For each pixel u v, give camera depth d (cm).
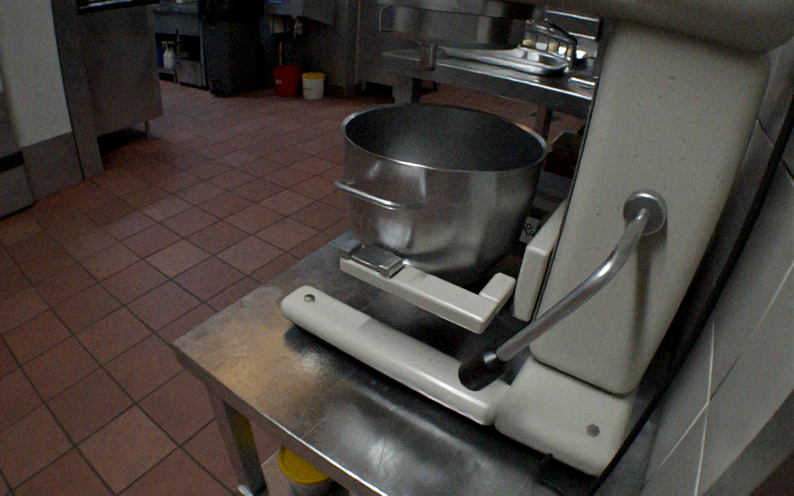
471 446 51.2
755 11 25.7
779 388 24.0
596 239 43.4
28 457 92.4
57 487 87.8
